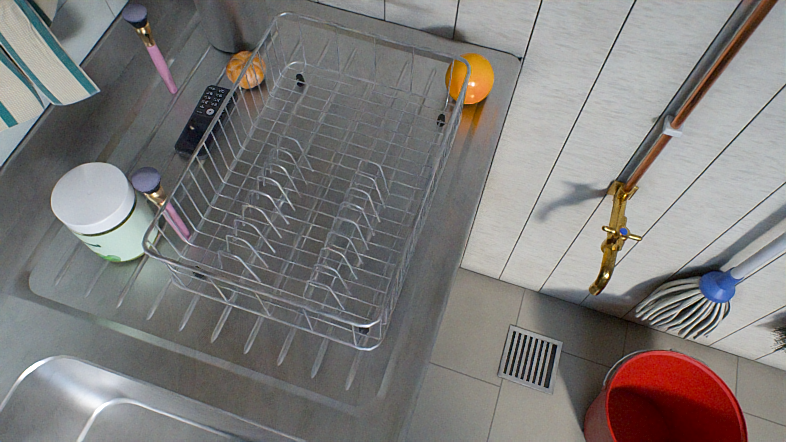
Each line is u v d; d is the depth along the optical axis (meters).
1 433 0.702
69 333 0.731
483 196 1.359
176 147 0.848
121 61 0.909
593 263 1.461
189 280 0.771
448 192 0.836
